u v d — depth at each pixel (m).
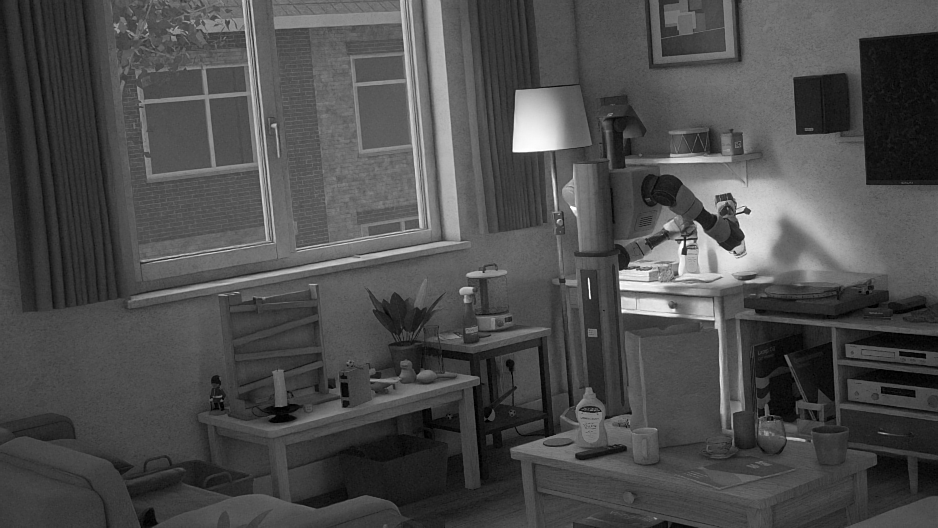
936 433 5.276
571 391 6.483
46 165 5.119
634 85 6.693
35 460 3.565
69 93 5.162
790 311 5.697
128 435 5.509
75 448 4.750
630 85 6.712
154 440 5.580
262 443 5.403
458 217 6.505
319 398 5.691
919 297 5.659
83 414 5.387
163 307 5.581
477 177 6.441
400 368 6.048
